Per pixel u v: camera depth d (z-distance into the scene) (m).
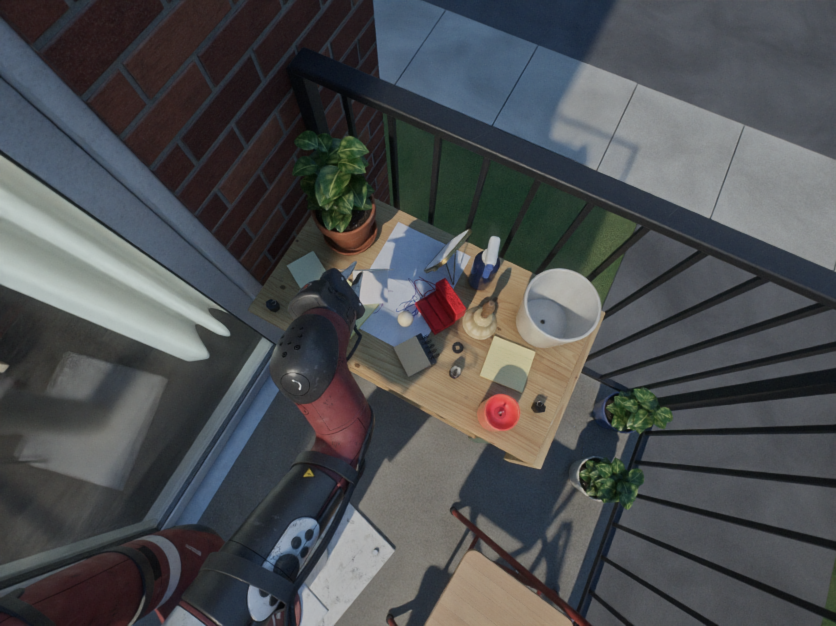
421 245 1.065
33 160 0.574
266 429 1.657
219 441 1.572
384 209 1.096
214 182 0.844
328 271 0.717
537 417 0.938
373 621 1.463
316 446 0.584
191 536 0.712
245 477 1.605
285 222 1.177
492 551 1.525
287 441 1.643
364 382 1.709
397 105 0.801
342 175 0.803
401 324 0.976
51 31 0.491
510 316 1.008
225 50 0.720
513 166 0.773
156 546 0.627
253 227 1.042
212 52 0.698
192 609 0.412
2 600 0.402
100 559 0.536
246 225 1.020
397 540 1.538
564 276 0.906
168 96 0.663
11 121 0.531
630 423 1.407
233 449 1.631
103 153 0.620
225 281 1.123
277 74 0.866
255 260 1.122
